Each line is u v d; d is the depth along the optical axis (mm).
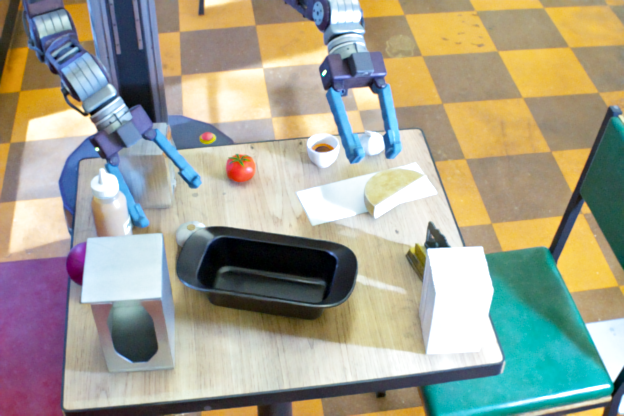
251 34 3442
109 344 1301
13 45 3407
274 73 3245
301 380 1343
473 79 3224
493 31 3472
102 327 1273
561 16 3570
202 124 2600
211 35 3439
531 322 1787
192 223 1519
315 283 1488
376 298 1465
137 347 1377
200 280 1428
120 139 1436
